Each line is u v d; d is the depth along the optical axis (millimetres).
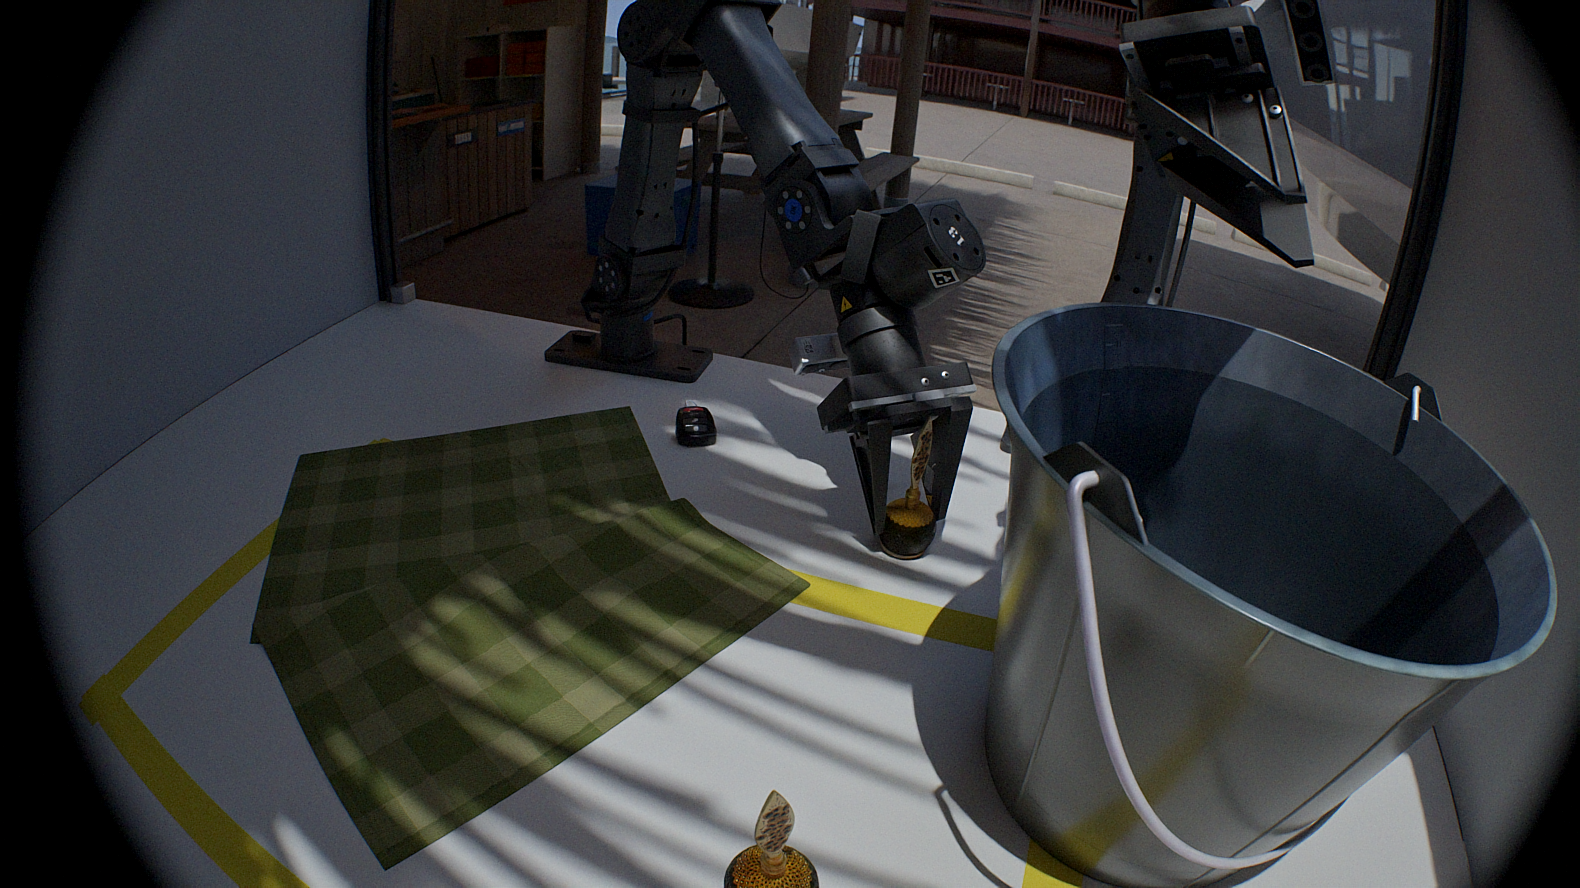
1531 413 357
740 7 551
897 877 332
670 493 617
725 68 556
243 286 687
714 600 509
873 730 423
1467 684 168
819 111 3295
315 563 474
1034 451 256
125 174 453
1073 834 317
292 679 374
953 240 503
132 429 545
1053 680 291
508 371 785
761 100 545
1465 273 472
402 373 761
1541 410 343
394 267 938
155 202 511
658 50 590
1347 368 393
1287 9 281
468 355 813
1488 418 422
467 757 361
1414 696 173
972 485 670
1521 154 358
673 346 850
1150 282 617
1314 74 311
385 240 900
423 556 505
